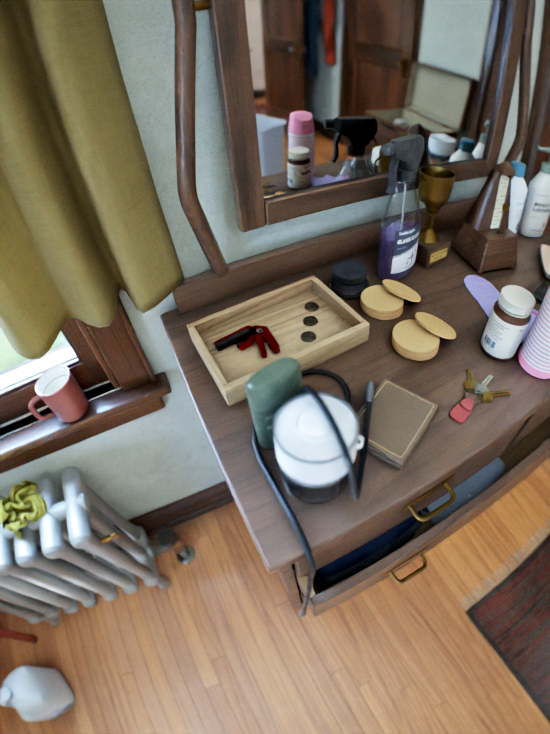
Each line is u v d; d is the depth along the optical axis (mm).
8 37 257
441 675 814
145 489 1062
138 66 409
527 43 510
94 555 1021
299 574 510
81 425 722
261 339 577
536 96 698
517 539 1066
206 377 558
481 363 530
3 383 812
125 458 930
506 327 482
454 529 682
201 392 539
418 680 816
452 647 868
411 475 422
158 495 1114
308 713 787
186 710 802
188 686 855
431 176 588
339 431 326
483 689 756
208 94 479
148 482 1045
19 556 628
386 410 468
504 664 794
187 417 933
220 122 517
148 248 521
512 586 956
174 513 1196
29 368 840
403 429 446
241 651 932
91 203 465
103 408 737
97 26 302
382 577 657
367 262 737
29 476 812
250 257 670
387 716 754
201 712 798
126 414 809
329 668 878
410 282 681
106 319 550
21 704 625
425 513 784
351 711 779
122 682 855
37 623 878
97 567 806
